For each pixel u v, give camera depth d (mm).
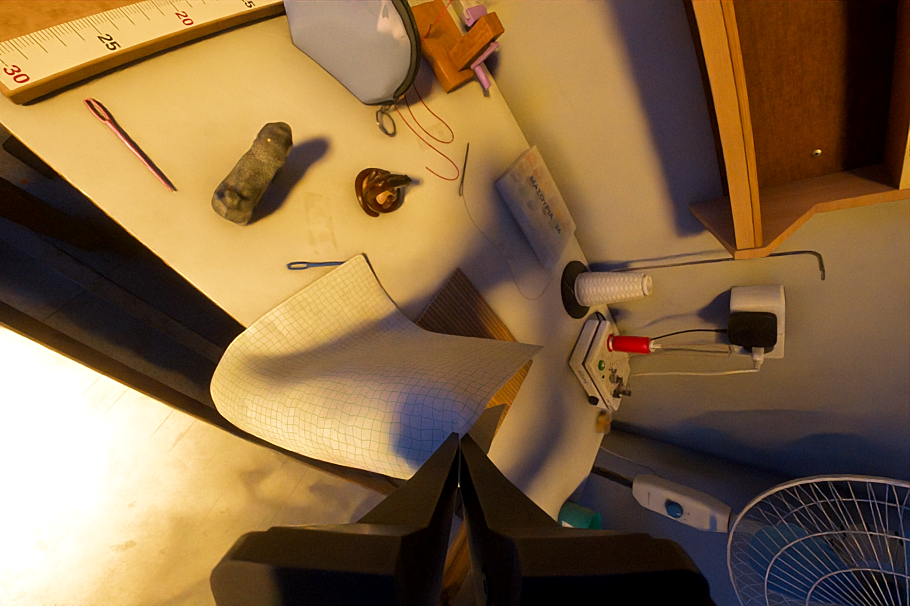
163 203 170
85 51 136
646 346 420
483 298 347
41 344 164
